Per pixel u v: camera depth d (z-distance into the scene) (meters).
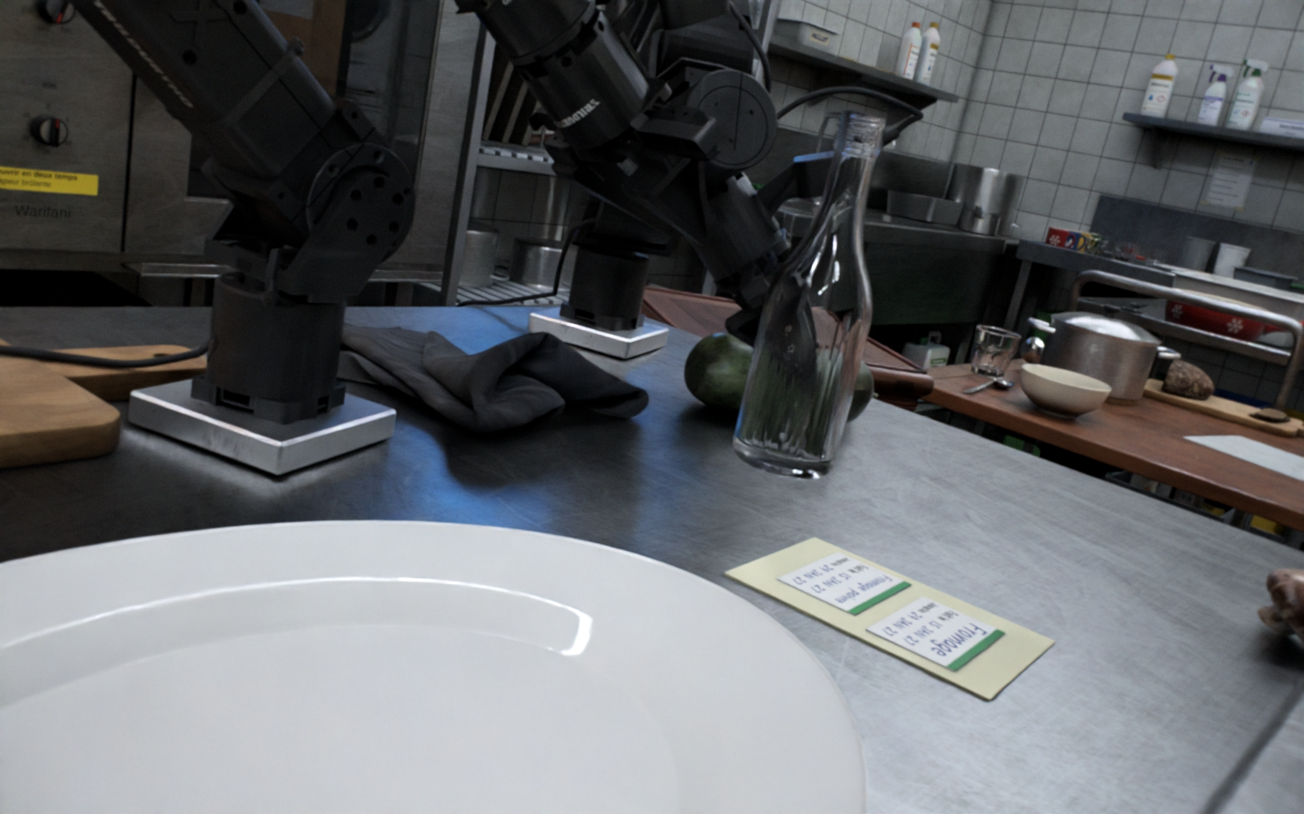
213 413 0.509
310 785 0.280
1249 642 0.537
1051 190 5.003
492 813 0.284
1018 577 0.562
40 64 1.550
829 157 0.719
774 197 0.752
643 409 0.711
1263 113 4.426
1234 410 2.146
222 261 0.527
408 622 0.370
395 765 0.295
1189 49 4.587
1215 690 0.473
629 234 0.861
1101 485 0.782
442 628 0.373
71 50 1.574
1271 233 4.427
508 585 0.391
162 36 0.427
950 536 0.604
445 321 0.876
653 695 0.352
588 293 0.882
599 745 0.323
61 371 0.529
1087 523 0.682
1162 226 4.693
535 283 2.994
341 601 0.365
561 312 0.901
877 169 4.798
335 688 0.325
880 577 0.518
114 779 0.268
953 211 4.772
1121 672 0.472
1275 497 1.557
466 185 2.529
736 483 0.620
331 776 0.285
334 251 0.500
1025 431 1.752
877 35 4.489
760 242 0.741
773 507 0.592
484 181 3.207
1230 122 4.382
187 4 0.430
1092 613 0.533
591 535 0.503
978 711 0.411
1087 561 0.609
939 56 4.911
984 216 4.516
